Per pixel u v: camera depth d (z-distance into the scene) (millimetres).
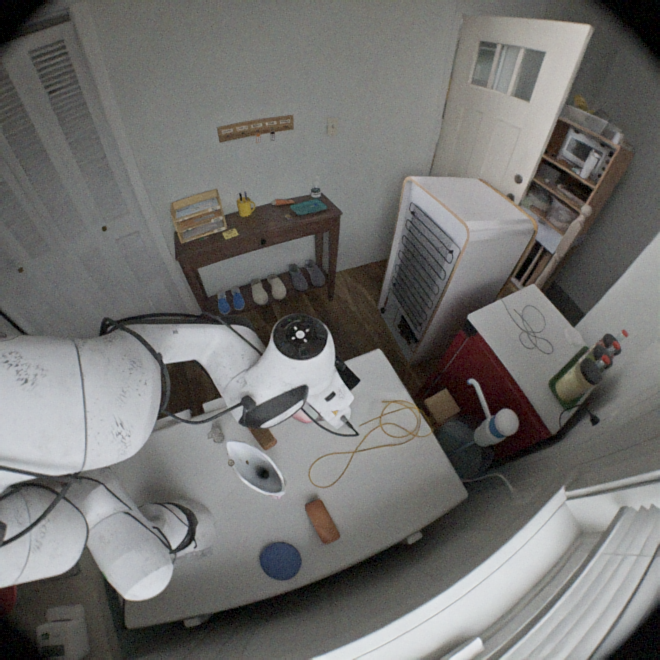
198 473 665
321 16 823
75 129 792
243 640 395
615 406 567
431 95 1356
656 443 266
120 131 888
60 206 1000
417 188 1280
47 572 150
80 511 224
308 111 1241
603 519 285
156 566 266
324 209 1560
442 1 841
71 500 226
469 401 1170
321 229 1615
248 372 351
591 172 1519
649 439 293
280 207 1574
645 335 727
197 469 672
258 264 1977
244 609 629
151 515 396
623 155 1197
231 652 344
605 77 1433
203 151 1192
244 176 1415
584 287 2815
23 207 866
